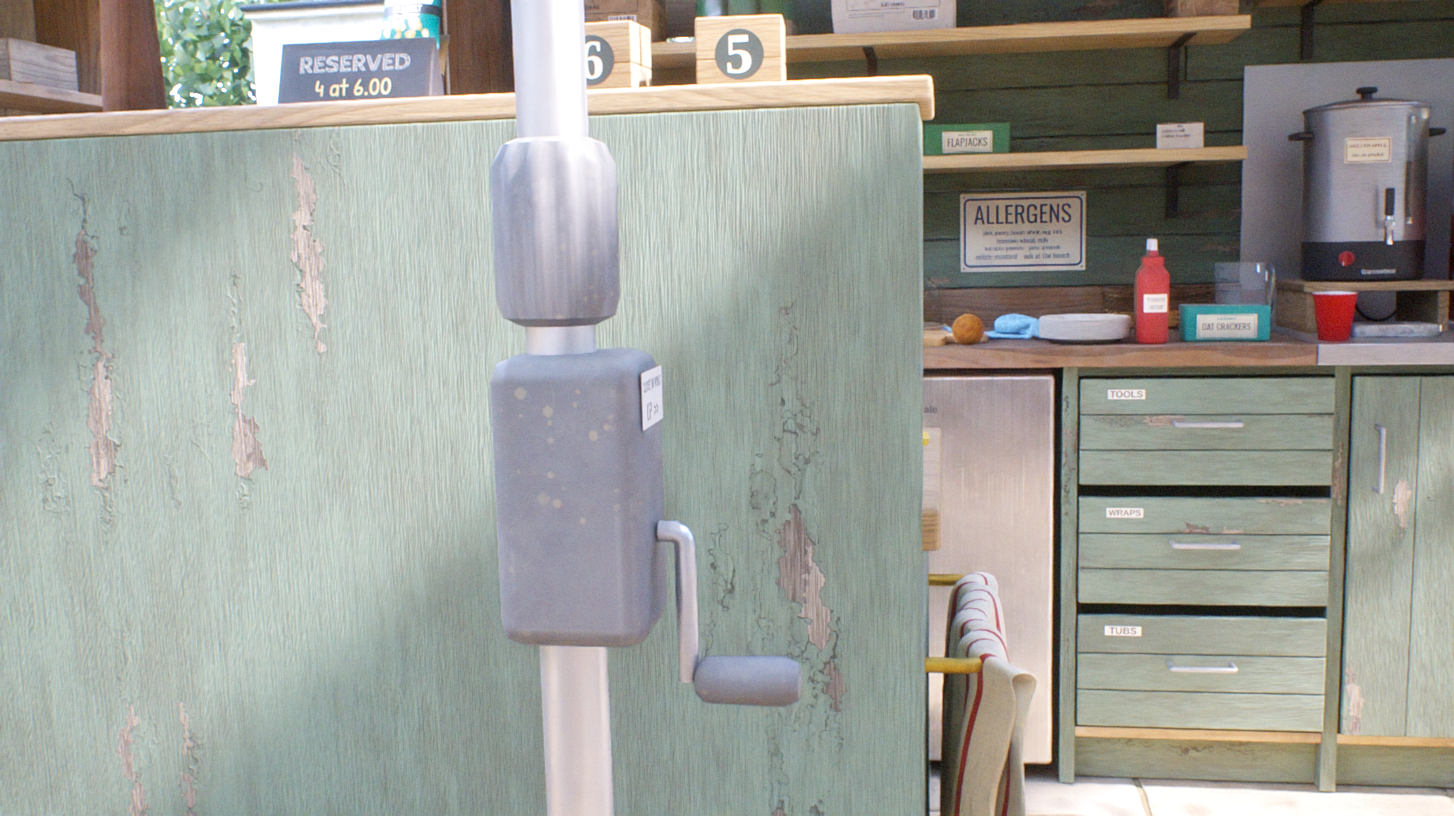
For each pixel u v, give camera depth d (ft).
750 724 3.608
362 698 3.778
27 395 3.819
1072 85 10.465
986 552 8.786
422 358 3.617
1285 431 8.365
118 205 3.698
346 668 3.774
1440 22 9.966
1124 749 8.980
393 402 3.647
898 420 3.438
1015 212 10.626
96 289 3.742
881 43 9.817
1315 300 8.488
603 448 2.287
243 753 3.861
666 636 3.612
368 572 3.724
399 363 3.629
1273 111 10.198
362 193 3.582
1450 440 8.218
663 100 3.424
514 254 2.286
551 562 2.329
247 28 82.604
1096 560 8.655
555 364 2.296
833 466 3.480
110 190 3.696
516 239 2.282
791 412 3.478
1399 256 8.962
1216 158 9.556
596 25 3.634
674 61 10.479
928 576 4.828
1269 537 8.465
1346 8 10.055
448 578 3.689
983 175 10.637
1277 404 8.352
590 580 2.322
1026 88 10.557
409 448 3.657
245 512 3.759
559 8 2.267
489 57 10.124
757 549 3.541
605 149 2.329
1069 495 8.686
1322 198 9.135
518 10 2.280
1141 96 10.369
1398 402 8.237
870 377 3.434
